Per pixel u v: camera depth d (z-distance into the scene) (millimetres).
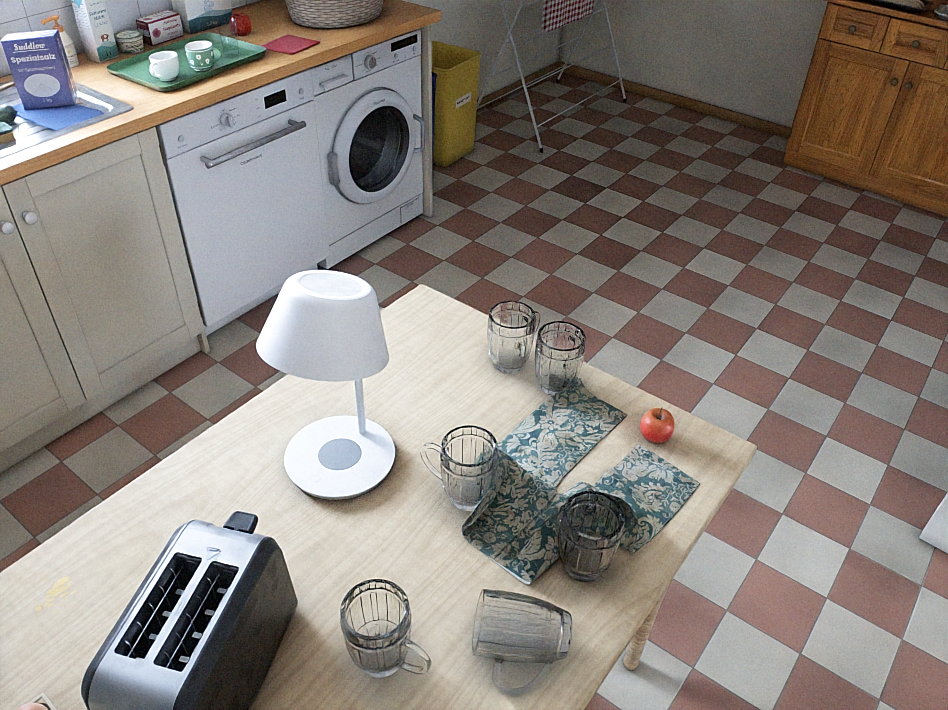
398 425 1396
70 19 2390
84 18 2310
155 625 950
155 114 2108
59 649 1045
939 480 2321
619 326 2875
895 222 3537
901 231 3475
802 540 2142
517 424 1406
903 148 3520
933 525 2092
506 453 1347
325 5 2601
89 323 2248
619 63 4632
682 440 1384
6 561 2023
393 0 2961
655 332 2852
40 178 1941
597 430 1395
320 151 2782
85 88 2222
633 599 1132
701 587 2021
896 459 2386
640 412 1437
